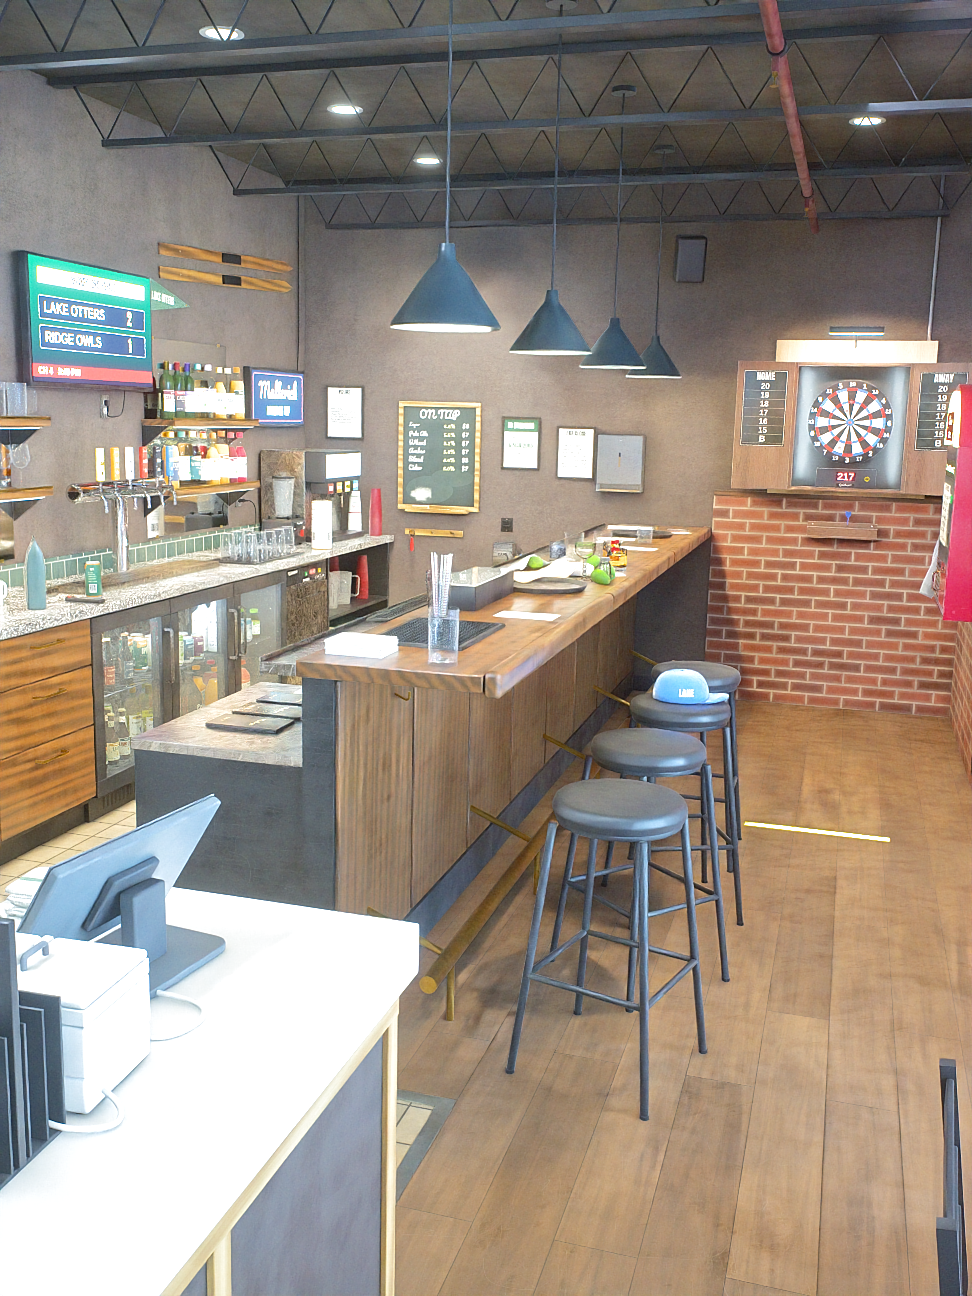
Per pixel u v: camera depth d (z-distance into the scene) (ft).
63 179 18.284
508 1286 8.018
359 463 26.055
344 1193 5.927
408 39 12.267
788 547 24.303
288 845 10.978
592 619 13.571
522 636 11.975
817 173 18.584
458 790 14.142
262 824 11.021
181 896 6.642
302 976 5.735
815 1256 8.377
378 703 11.458
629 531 23.129
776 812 17.893
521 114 19.229
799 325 23.599
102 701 16.583
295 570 22.271
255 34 15.463
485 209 24.987
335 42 12.438
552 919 13.890
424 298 10.499
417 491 26.366
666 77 16.965
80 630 16.000
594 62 16.330
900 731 22.803
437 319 10.367
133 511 20.717
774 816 17.709
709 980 12.468
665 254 24.104
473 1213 8.742
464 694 14.090
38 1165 4.264
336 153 22.448
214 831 11.180
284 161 23.278
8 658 14.655
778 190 23.307
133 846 5.544
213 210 22.505
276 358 25.362
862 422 23.331
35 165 17.653
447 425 25.930
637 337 24.526
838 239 23.143
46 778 15.539
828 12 11.172
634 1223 8.675
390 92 18.098
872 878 15.379
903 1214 8.845
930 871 15.668
